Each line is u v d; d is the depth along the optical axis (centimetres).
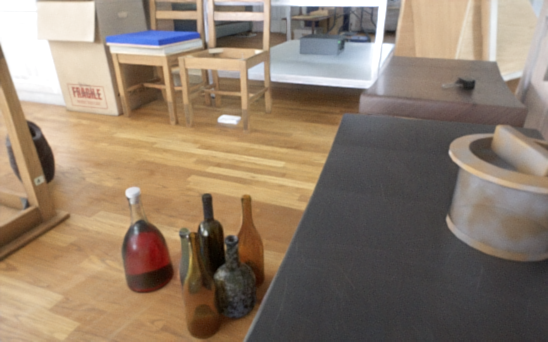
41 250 124.8
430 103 56.7
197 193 158.6
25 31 260.1
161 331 94.8
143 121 245.6
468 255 25.3
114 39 225.6
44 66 268.3
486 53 151.5
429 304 21.1
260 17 232.4
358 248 26.1
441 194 33.1
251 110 265.6
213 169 179.5
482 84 69.9
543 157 22.5
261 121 243.5
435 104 56.5
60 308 102.0
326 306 20.8
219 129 230.4
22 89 286.5
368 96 60.1
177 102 286.0
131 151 200.3
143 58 226.9
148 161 188.5
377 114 61.1
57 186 165.4
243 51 243.0
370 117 49.6
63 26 232.0
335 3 231.7
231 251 92.4
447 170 37.1
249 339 18.5
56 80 269.3
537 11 328.5
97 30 230.9
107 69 241.3
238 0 233.3
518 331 19.3
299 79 261.4
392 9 657.5
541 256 24.6
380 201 32.1
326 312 20.4
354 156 40.3
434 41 194.0
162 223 138.5
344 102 281.9
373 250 25.8
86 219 141.4
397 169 37.4
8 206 145.7
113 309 101.5
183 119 248.6
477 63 84.6
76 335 94.0
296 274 23.4
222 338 92.8
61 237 131.2
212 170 178.5
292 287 22.2
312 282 22.7
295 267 24.1
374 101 59.9
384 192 33.6
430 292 22.0
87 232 133.8
